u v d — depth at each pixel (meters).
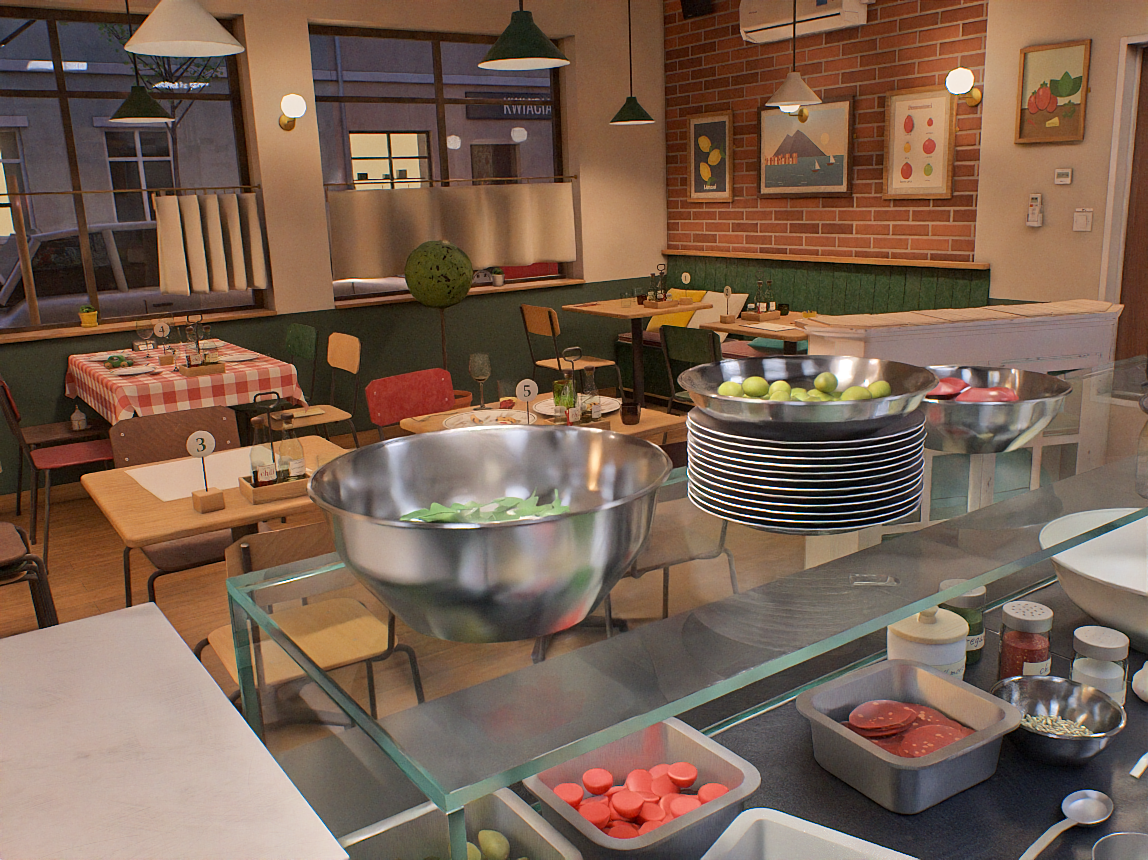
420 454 0.749
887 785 0.917
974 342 3.214
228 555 2.077
